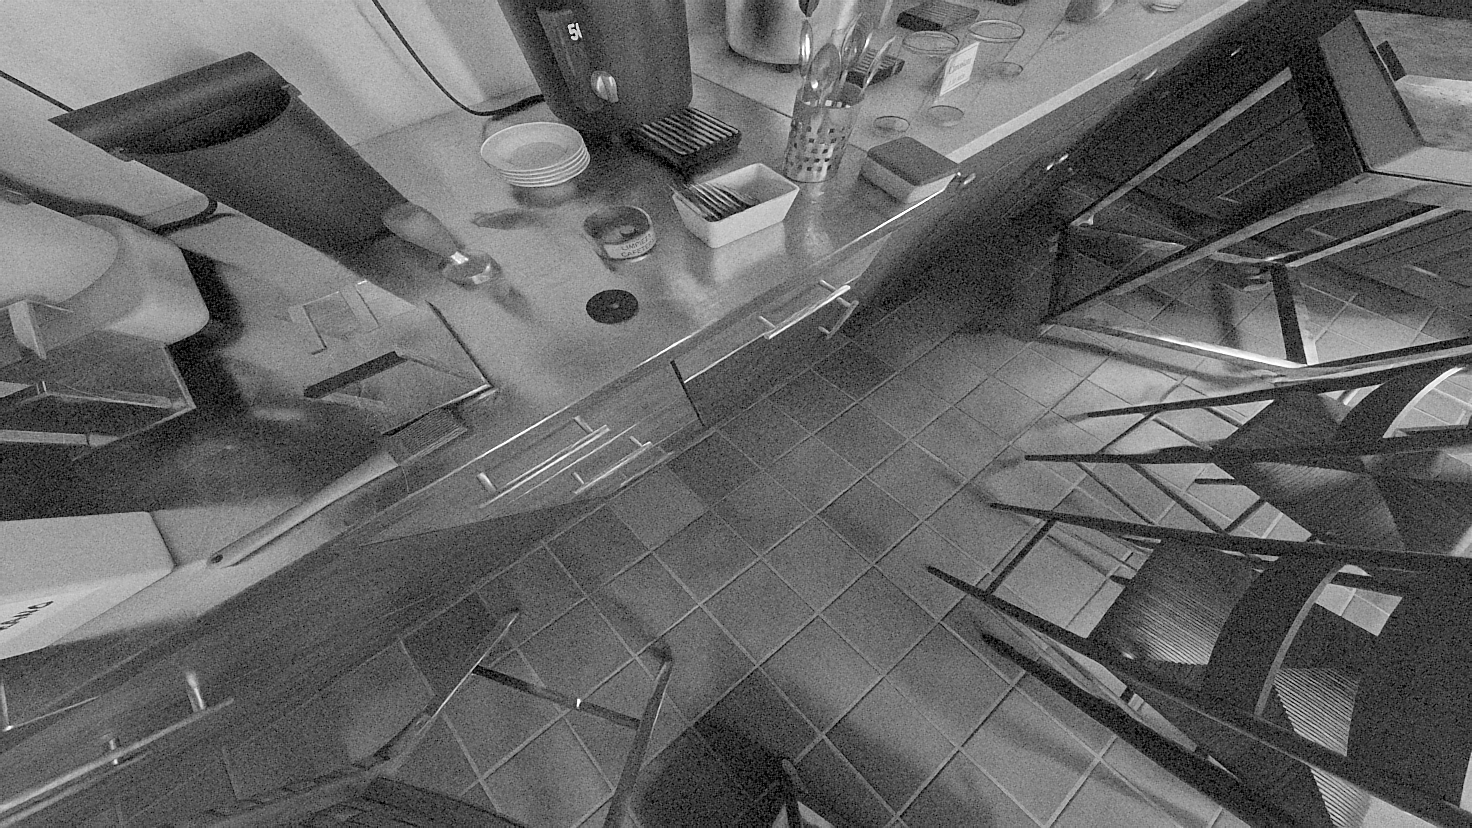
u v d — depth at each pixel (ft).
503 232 1.218
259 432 0.912
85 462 0.886
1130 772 2.628
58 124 0.778
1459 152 1.875
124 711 1.054
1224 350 3.761
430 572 1.810
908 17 1.766
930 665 2.930
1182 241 4.450
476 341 1.023
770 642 3.018
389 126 1.487
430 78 1.329
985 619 3.059
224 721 1.891
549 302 1.080
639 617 3.116
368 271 1.151
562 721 2.819
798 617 3.092
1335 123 2.321
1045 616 3.067
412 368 0.951
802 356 3.153
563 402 0.932
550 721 2.823
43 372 0.872
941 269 4.790
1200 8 1.846
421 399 0.910
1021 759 2.670
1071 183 5.499
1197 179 4.549
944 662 2.936
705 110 1.521
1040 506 3.451
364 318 0.838
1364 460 2.183
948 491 3.532
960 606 3.104
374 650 3.049
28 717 0.672
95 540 0.722
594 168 1.362
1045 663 2.919
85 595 0.676
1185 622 1.846
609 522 3.466
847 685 2.881
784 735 2.757
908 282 4.070
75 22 0.955
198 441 0.905
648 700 2.626
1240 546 1.799
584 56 1.120
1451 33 2.367
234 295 1.117
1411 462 2.166
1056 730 2.738
